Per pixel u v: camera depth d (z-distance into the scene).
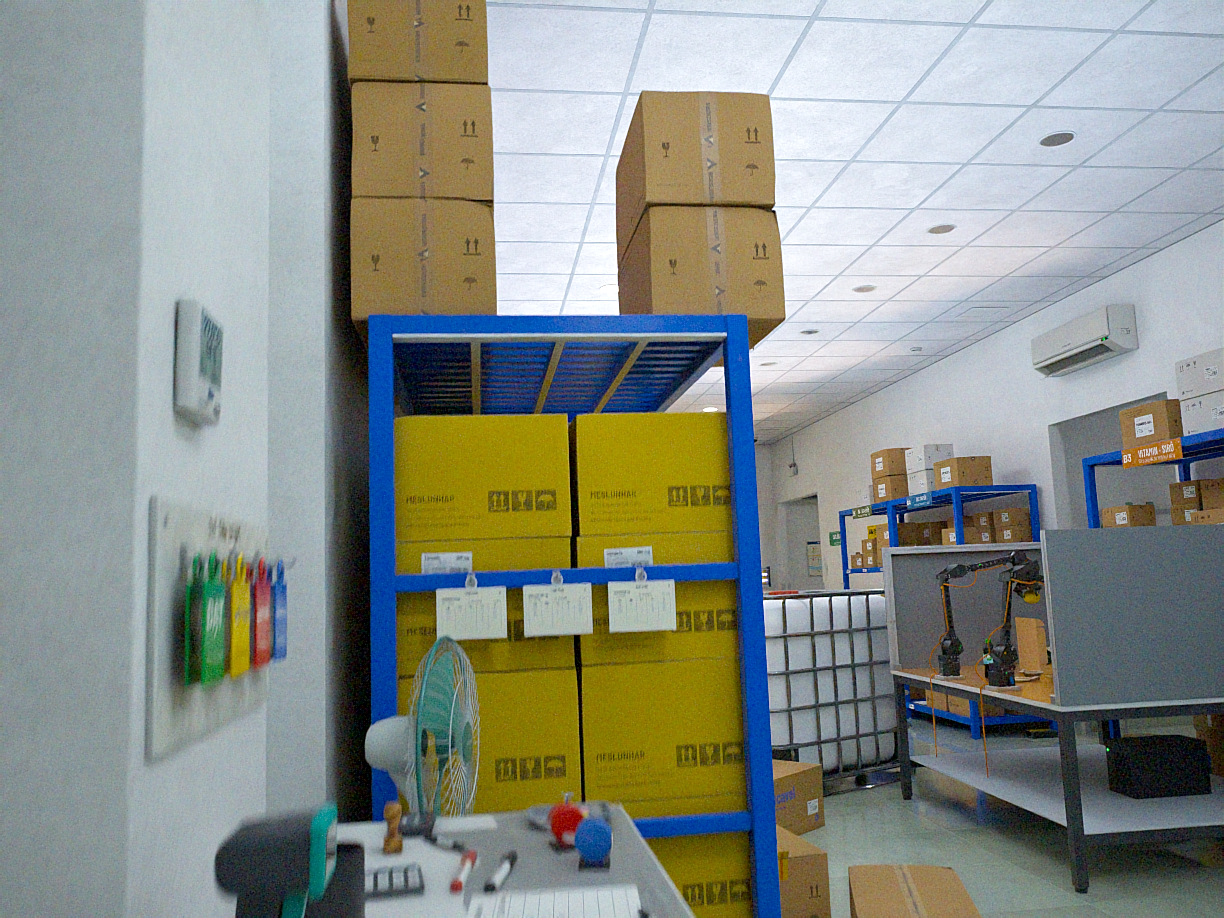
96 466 0.827
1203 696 4.107
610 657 2.419
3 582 0.805
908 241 6.198
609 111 4.337
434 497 2.409
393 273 2.448
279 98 2.414
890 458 9.487
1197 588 4.166
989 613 5.964
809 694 5.907
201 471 1.023
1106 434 8.184
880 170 5.087
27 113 0.856
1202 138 4.856
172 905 0.898
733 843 2.403
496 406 3.574
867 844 4.810
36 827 0.786
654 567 2.408
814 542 15.295
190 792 0.960
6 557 0.808
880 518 11.252
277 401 2.321
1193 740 4.588
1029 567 4.739
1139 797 4.507
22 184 0.848
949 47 3.917
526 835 1.585
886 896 3.061
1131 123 4.661
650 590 2.379
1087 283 7.280
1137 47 3.976
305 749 2.231
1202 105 4.506
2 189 0.845
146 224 0.867
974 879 4.200
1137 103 4.460
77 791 0.793
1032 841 4.747
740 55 3.916
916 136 4.706
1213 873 4.153
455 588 2.337
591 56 3.878
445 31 2.545
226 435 1.129
